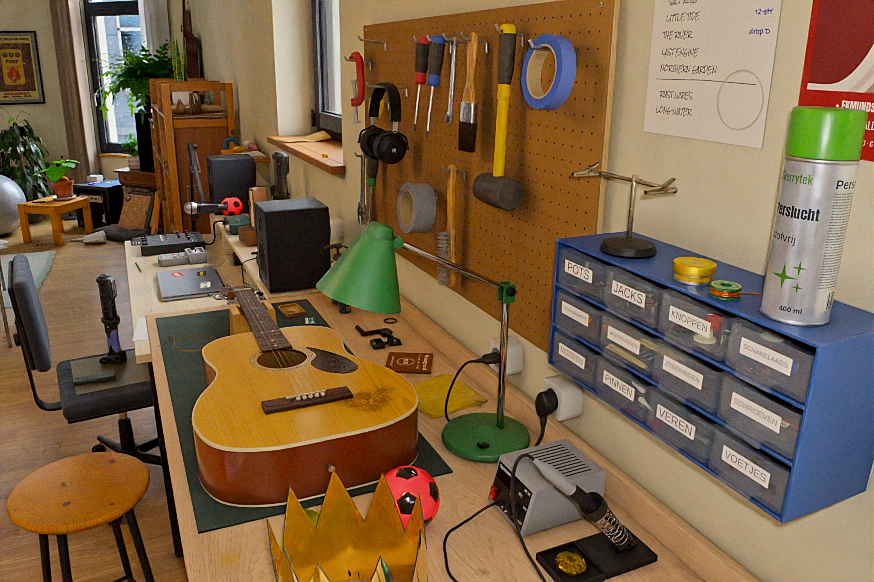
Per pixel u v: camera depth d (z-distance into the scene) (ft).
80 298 15.476
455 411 4.650
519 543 3.373
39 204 19.798
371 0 6.274
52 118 23.604
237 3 12.410
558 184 3.807
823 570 2.608
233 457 3.503
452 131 4.917
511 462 3.577
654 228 3.266
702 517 3.191
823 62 2.364
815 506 2.276
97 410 7.576
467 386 4.980
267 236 6.794
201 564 3.194
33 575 7.069
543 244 4.019
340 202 7.922
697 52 2.881
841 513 2.512
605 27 3.285
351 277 3.472
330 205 8.318
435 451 4.150
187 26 19.265
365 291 3.459
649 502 3.427
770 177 2.635
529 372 4.496
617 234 3.324
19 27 22.406
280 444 3.532
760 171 2.674
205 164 13.582
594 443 3.923
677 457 3.304
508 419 4.446
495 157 4.092
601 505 3.076
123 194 21.751
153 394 6.772
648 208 3.286
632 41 3.240
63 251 19.279
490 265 4.642
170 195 15.087
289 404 3.890
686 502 3.280
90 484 5.334
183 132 13.239
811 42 2.395
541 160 3.931
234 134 13.582
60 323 13.985
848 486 2.331
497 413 4.284
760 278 2.664
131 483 5.359
